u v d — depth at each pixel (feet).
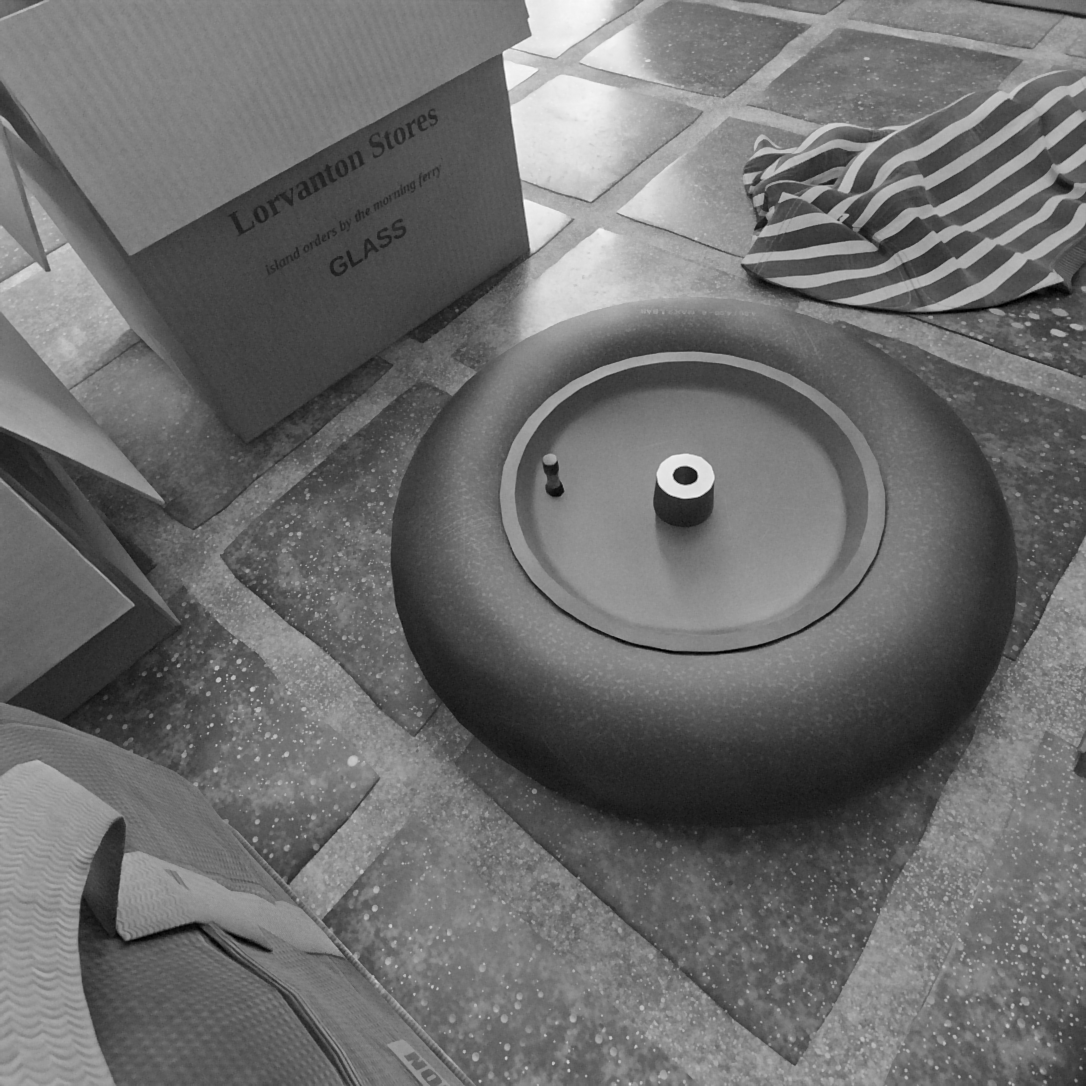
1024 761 1.307
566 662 1.204
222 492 1.932
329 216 1.810
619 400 1.649
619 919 1.244
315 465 1.956
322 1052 0.691
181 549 1.846
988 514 1.282
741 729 1.110
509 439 1.550
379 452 1.944
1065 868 1.197
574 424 1.621
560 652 1.217
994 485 1.345
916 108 2.598
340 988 0.948
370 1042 0.830
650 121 2.778
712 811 1.133
